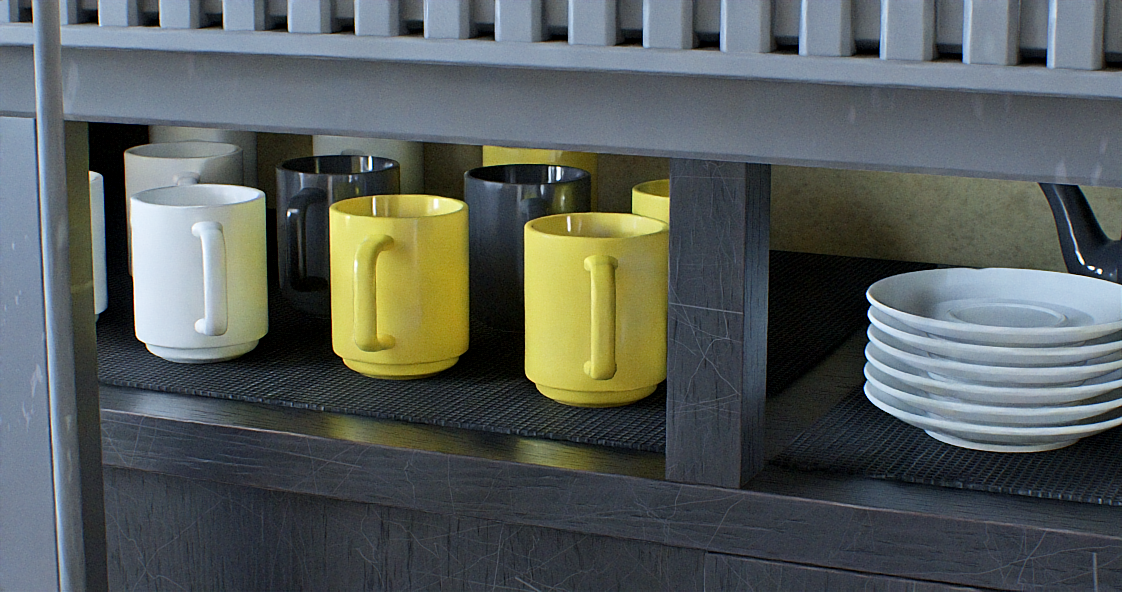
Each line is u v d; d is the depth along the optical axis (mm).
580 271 1197
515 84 390
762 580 1097
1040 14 315
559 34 347
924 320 1115
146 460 1228
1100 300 1189
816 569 1084
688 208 1068
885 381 1174
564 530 1131
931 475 1101
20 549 1134
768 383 1280
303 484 1189
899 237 1651
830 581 1082
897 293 1199
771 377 1293
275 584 1241
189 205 1363
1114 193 1579
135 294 1324
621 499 1114
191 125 419
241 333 1316
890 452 1141
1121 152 351
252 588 1248
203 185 1363
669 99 379
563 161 1514
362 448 1169
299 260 1390
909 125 364
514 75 390
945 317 1169
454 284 1277
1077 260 1382
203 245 1267
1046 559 1031
